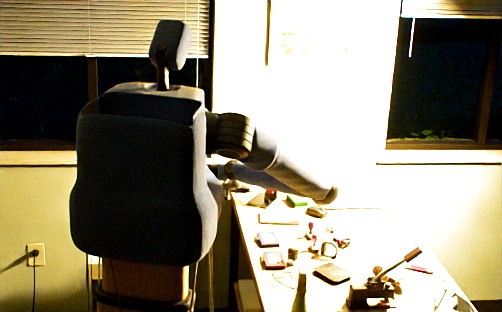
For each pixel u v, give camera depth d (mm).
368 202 3494
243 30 3633
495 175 4078
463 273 4262
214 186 2550
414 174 4012
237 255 3913
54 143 3849
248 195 3570
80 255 3919
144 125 2174
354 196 3555
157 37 2407
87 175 2255
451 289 2615
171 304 2406
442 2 3741
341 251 3054
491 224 4178
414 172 4008
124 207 2243
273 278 2817
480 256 4239
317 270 2860
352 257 3008
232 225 3851
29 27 3532
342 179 3759
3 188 3743
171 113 2343
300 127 3839
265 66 3707
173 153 2174
